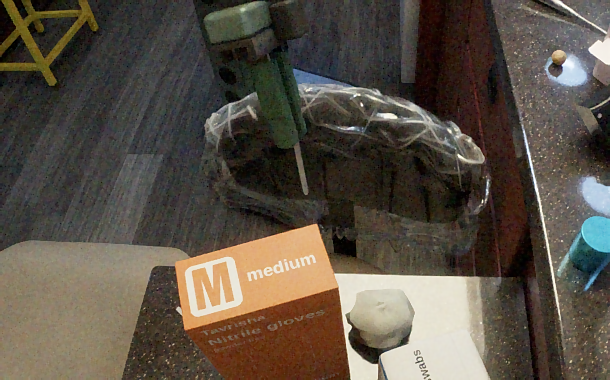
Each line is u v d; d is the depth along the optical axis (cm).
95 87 208.2
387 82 200.2
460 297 64.4
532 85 61.9
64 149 186.5
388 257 153.1
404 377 48.0
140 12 242.8
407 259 152.4
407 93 196.0
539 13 71.7
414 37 167.0
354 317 57.9
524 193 55.8
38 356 88.8
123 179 175.7
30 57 226.9
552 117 58.4
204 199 168.8
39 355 88.9
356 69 205.8
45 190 174.4
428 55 163.9
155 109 197.0
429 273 149.3
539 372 56.6
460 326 62.1
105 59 220.2
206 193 170.3
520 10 72.2
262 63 47.8
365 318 57.3
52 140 190.0
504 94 65.9
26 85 213.3
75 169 179.8
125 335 89.2
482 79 87.1
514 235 63.9
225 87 143.5
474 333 61.4
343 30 222.8
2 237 162.4
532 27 69.5
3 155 186.7
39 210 168.9
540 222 49.9
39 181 177.2
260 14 43.7
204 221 163.4
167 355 61.0
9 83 215.5
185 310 38.4
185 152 182.0
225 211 165.5
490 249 78.7
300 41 219.0
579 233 44.9
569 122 57.9
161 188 172.4
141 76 210.5
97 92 206.0
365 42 216.7
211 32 43.6
